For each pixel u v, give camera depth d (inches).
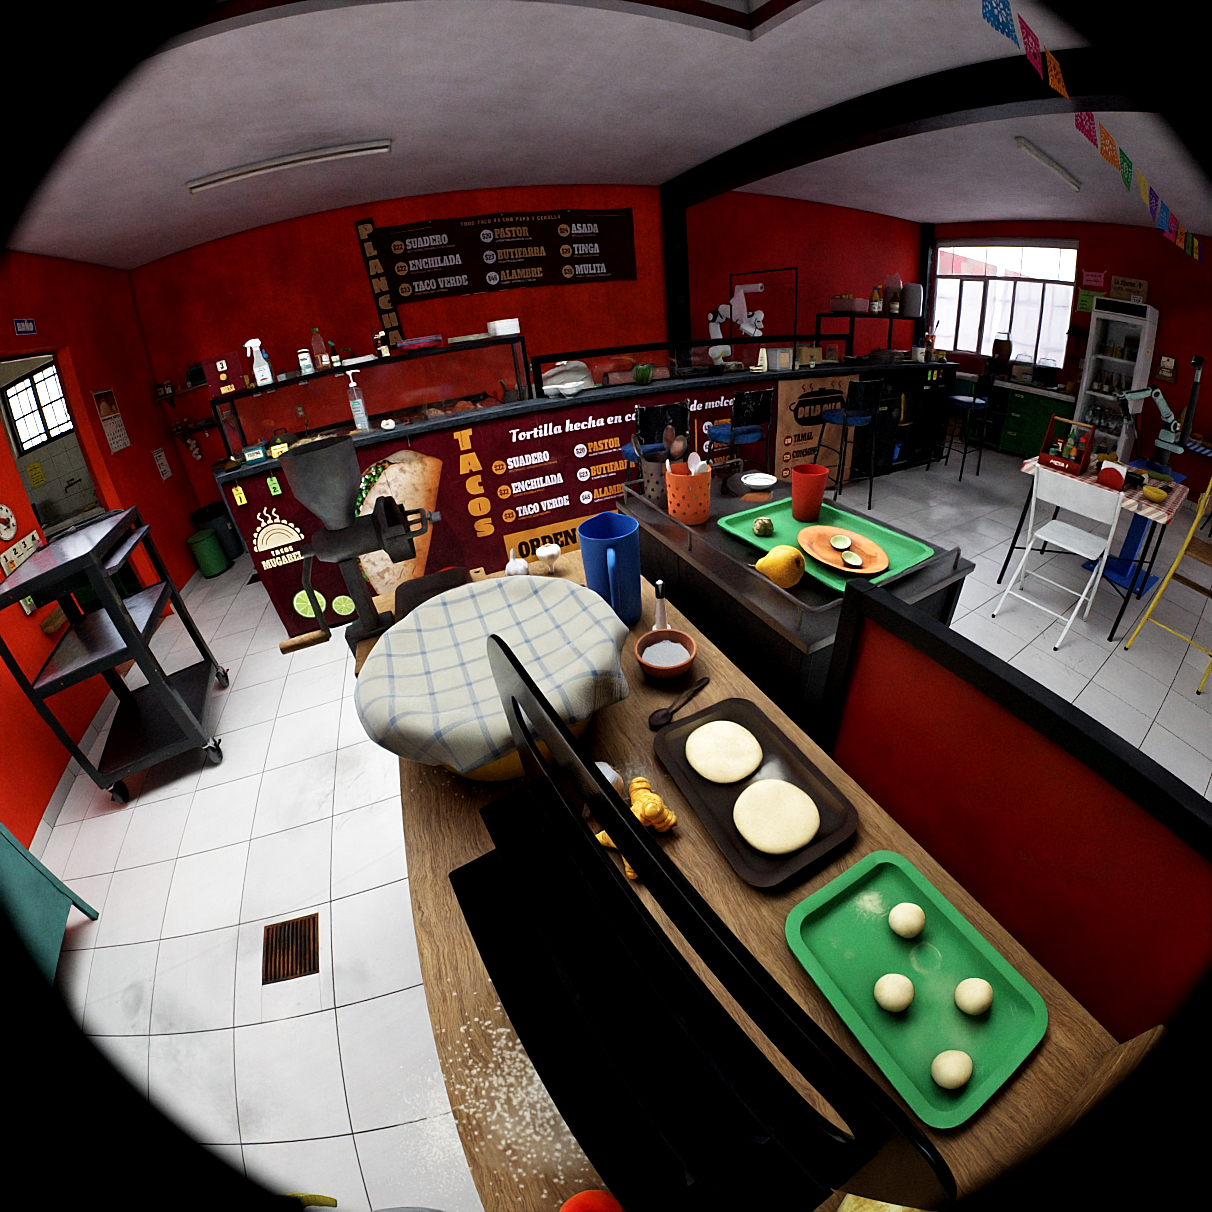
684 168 129.51
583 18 48.76
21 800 41.75
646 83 72.52
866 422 120.16
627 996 14.28
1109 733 12.19
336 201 111.10
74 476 111.67
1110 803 11.92
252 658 90.77
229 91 42.23
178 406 123.25
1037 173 92.23
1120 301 113.05
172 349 114.76
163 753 56.82
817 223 173.93
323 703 77.62
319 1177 19.81
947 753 19.13
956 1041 10.88
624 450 101.55
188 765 63.58
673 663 29.57
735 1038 4.99
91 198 48.63
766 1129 5.55
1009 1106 8.20
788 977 14.47
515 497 105.53
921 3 36.54
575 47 57.27
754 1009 3.91
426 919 17.25
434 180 114.47
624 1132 10.19
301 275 122.69
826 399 132.35
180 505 126.40
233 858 49.73
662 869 4.73
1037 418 161.82
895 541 34.75
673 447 41.67
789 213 168.22
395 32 43.55
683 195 138.85
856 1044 11.87
